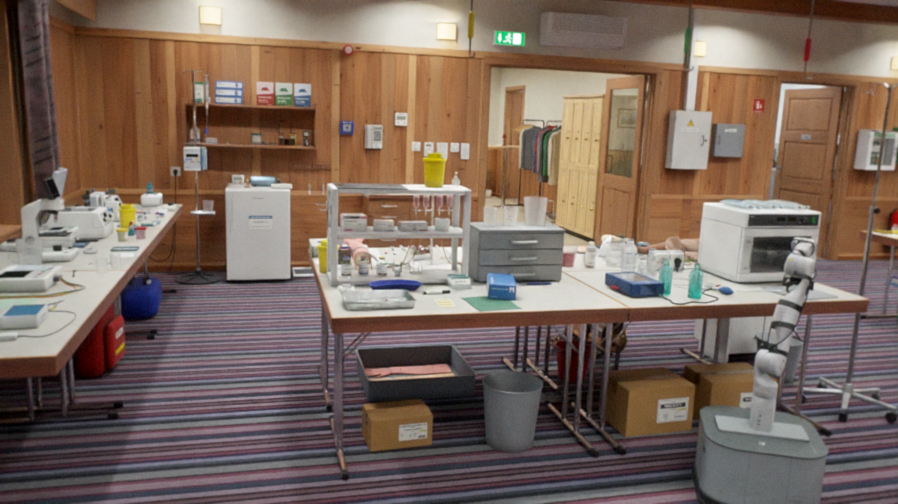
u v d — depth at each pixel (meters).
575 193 9.699
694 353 4.981
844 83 8.362
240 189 6.346
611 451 3.445
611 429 3.693
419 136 7.236
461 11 7.115
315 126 6.727
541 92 12.179
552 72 11.711
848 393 4.041
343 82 6.954
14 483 2.948
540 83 12.218
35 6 4.673
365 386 4.019
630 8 7.552
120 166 6.591
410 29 7.022
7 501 2.813
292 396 3.965
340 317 2.872
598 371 4.549
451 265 3.707
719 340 4.595
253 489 2.977
